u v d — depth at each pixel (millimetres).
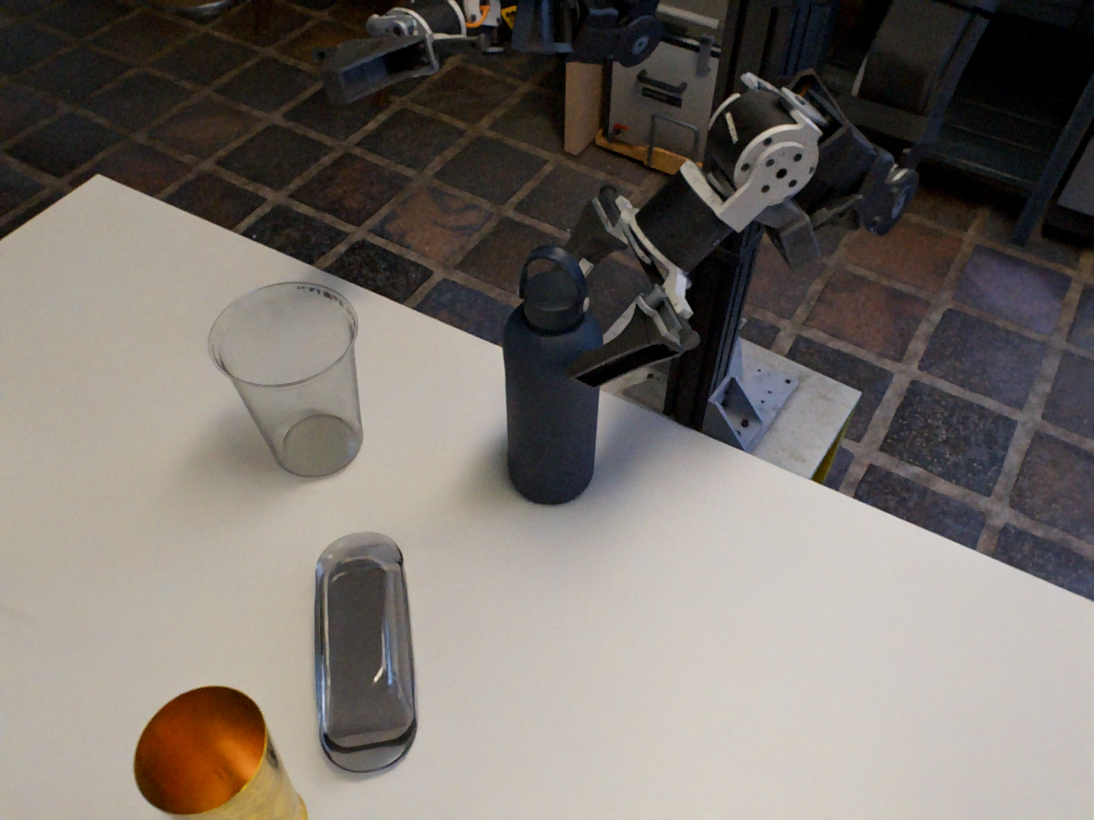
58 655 706
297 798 611
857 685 695
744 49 827
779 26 794
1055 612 735
